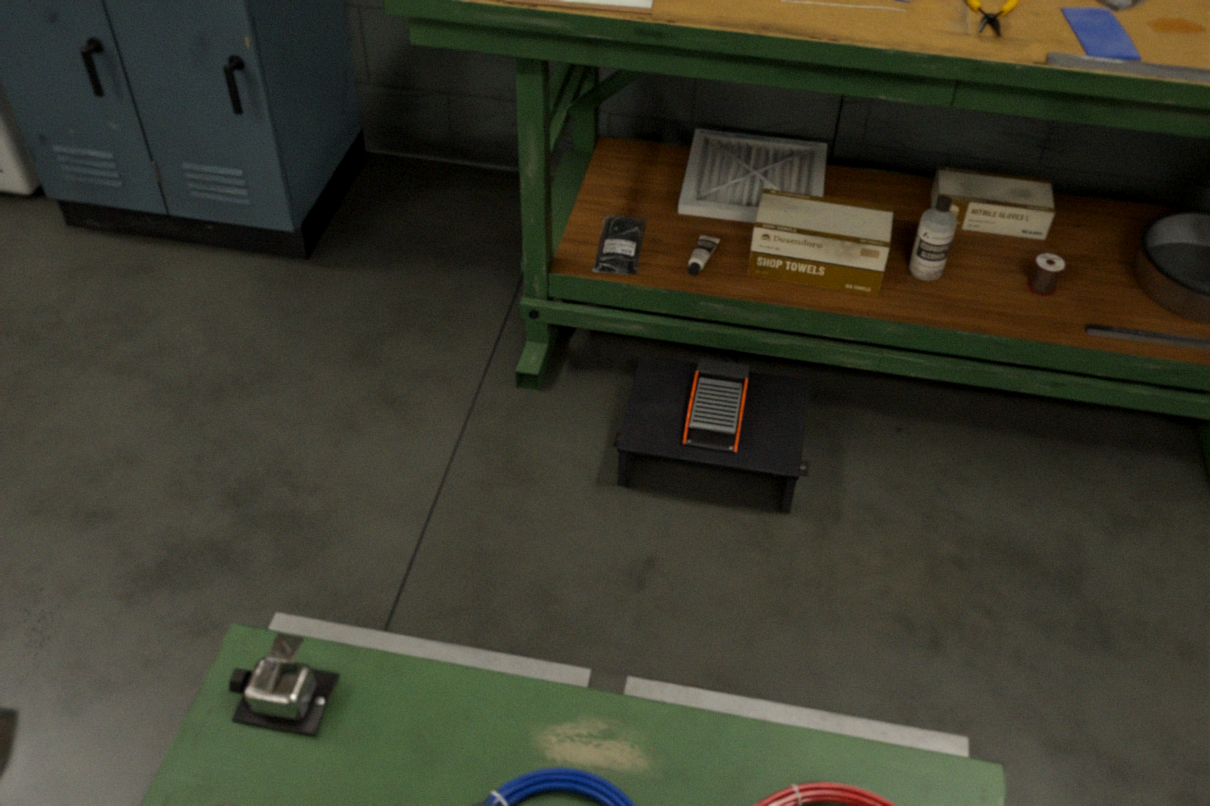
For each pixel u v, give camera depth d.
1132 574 2.118
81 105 2.471
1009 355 2.233
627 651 1.981
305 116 2.570
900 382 2.459
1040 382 2.236
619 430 2.344
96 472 2.236
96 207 2.714
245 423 2.335
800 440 2.171
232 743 0.982
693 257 2.314
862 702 1.922
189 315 2.560
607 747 0.987
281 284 2.641
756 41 1.750
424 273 2.679
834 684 1.945
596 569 2.101
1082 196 2.537
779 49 1.752
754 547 2.143
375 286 2.643
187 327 2.532
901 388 2.446
